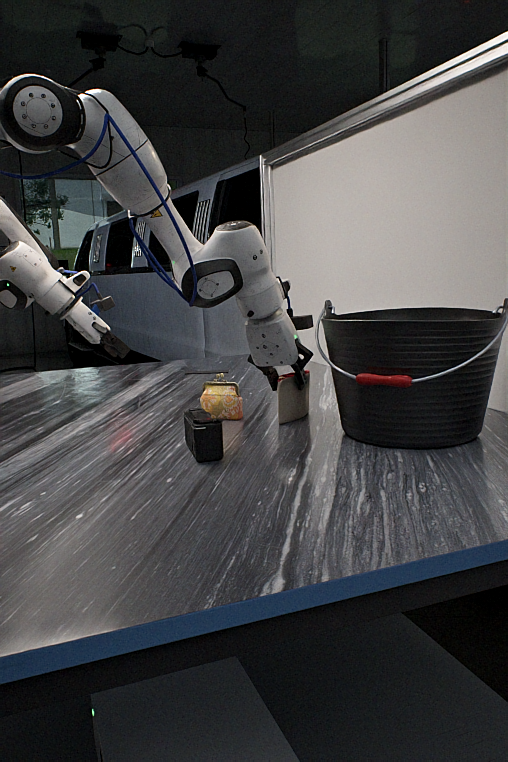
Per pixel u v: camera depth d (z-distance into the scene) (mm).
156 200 1103
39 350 10197
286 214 2258
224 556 705
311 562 682
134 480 979
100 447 1177
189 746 1092
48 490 948
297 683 1426
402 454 1062
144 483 963
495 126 1278
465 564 705
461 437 1087
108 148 1001
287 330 1220
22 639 556
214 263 1128
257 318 1214
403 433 1077
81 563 701
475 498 851
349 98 9097
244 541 742
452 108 1392
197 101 8957
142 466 1050
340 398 1163
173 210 1183
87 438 1247
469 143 1353
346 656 1519
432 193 1485
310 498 874
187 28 6290
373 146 1697
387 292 1702
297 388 1309
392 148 1617
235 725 1139
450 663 1478
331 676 1446
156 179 1051
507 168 1259
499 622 2047
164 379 1921
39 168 9791
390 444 1094
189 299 1153
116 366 2240
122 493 922
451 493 873
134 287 5198
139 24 6147
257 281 1167
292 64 7505
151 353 4991
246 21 6171
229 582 645
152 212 1117
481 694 1367
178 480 971
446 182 1435
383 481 932
